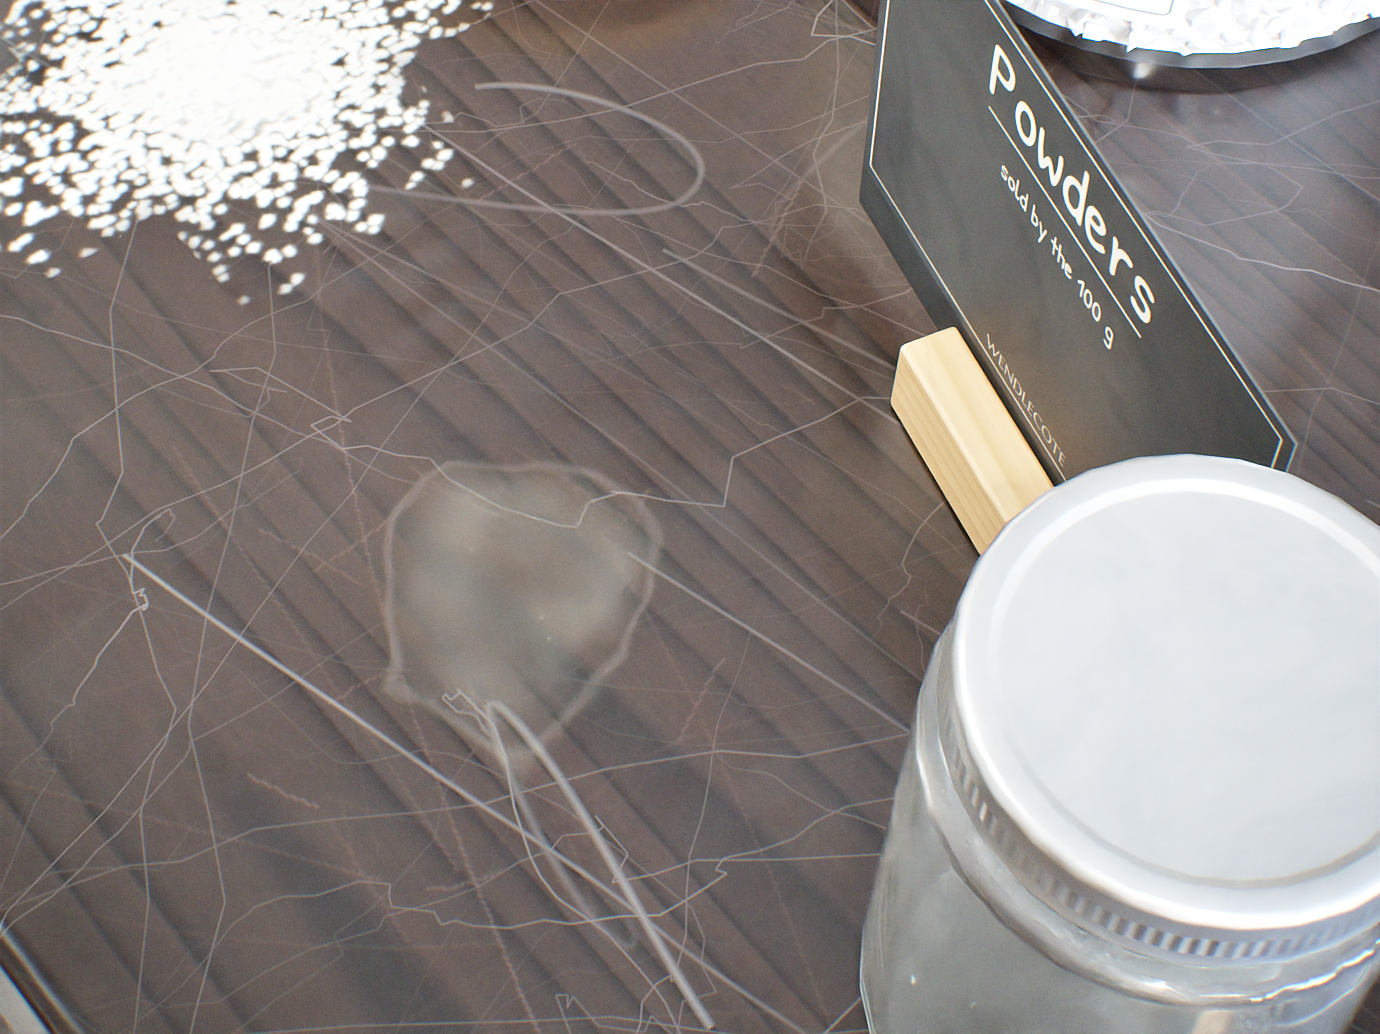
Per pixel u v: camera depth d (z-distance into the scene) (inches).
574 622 18.76
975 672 14.16
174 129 20.90
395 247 20.41
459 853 17.81
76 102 21.03
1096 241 16.70
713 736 18.33
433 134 21.00
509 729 18.30
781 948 17.54
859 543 19.18
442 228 20.52
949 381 19.08
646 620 18.79
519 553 19.03
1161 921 13.57
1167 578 14.54
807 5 21.84
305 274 20.24
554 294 20.23
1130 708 14.11
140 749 18.12
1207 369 15.88
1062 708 14.10
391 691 18.42
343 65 21.33
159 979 17.27
